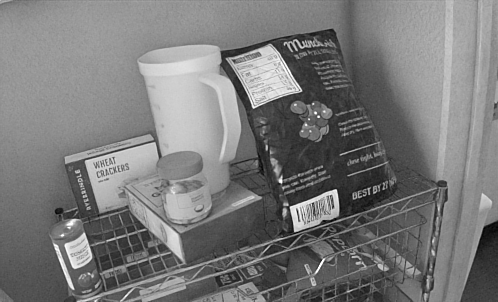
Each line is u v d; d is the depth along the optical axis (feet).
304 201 2.518
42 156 3.245
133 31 3.003
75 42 2.931
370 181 2.575
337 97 2.540
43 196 3.392
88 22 2.891
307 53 2.583
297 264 3.232
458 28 2.431
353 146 2.570
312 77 2.537
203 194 2.421
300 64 2.570
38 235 3.531
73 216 3.378
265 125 2.504
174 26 3.061
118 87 3.164
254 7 3.140
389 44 3.044
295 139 2.487
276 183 2.539
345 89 2.586
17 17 2.744
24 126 3.104
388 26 2.981
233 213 2.535
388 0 2.876
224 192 2.727
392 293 4.016
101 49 3.003
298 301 3.177
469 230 3.321
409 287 3.725
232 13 3.122
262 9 3.162
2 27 2.746
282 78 2.549
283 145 2.489
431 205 3.165
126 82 3.163
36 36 2.839
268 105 2.494
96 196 3.145
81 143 3.284
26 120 3.088
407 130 3.179
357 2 3.210
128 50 3.057
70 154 3.299
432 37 2.614
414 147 3.162
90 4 2.837
